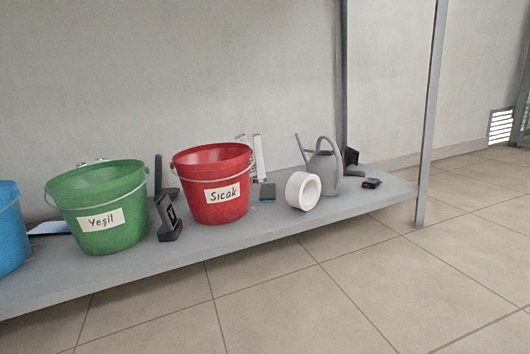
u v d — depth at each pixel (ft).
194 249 2.113
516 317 1.813
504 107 4.984
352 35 3.598
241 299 2.169
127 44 2.787
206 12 2.949
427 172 2.673
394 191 2.724
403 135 4.368
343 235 2.863
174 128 3.164
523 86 4.613
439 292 2.045
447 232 2.735
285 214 2.500
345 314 1.940
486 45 4.438
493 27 4.381
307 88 3.587
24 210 2.883
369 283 2.194
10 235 2.047
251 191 3.083
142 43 2.828
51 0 2.506
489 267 2.241
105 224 2.049
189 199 2.409
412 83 4.147
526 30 4.639
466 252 2.433
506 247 2.452
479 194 3.417
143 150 3.115
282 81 3.446
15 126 2.666
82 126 2.850
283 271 2.431
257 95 3.387
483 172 4.041
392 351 1.663
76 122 2.822
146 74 2.918
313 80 3.585
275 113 3.531
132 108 2.961
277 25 3.238
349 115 3.920
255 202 2.802
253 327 1.914
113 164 2.571
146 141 3.100
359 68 3.767
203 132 3.288
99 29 2.677
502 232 2.659
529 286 2.037
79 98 2.775
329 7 3.391
